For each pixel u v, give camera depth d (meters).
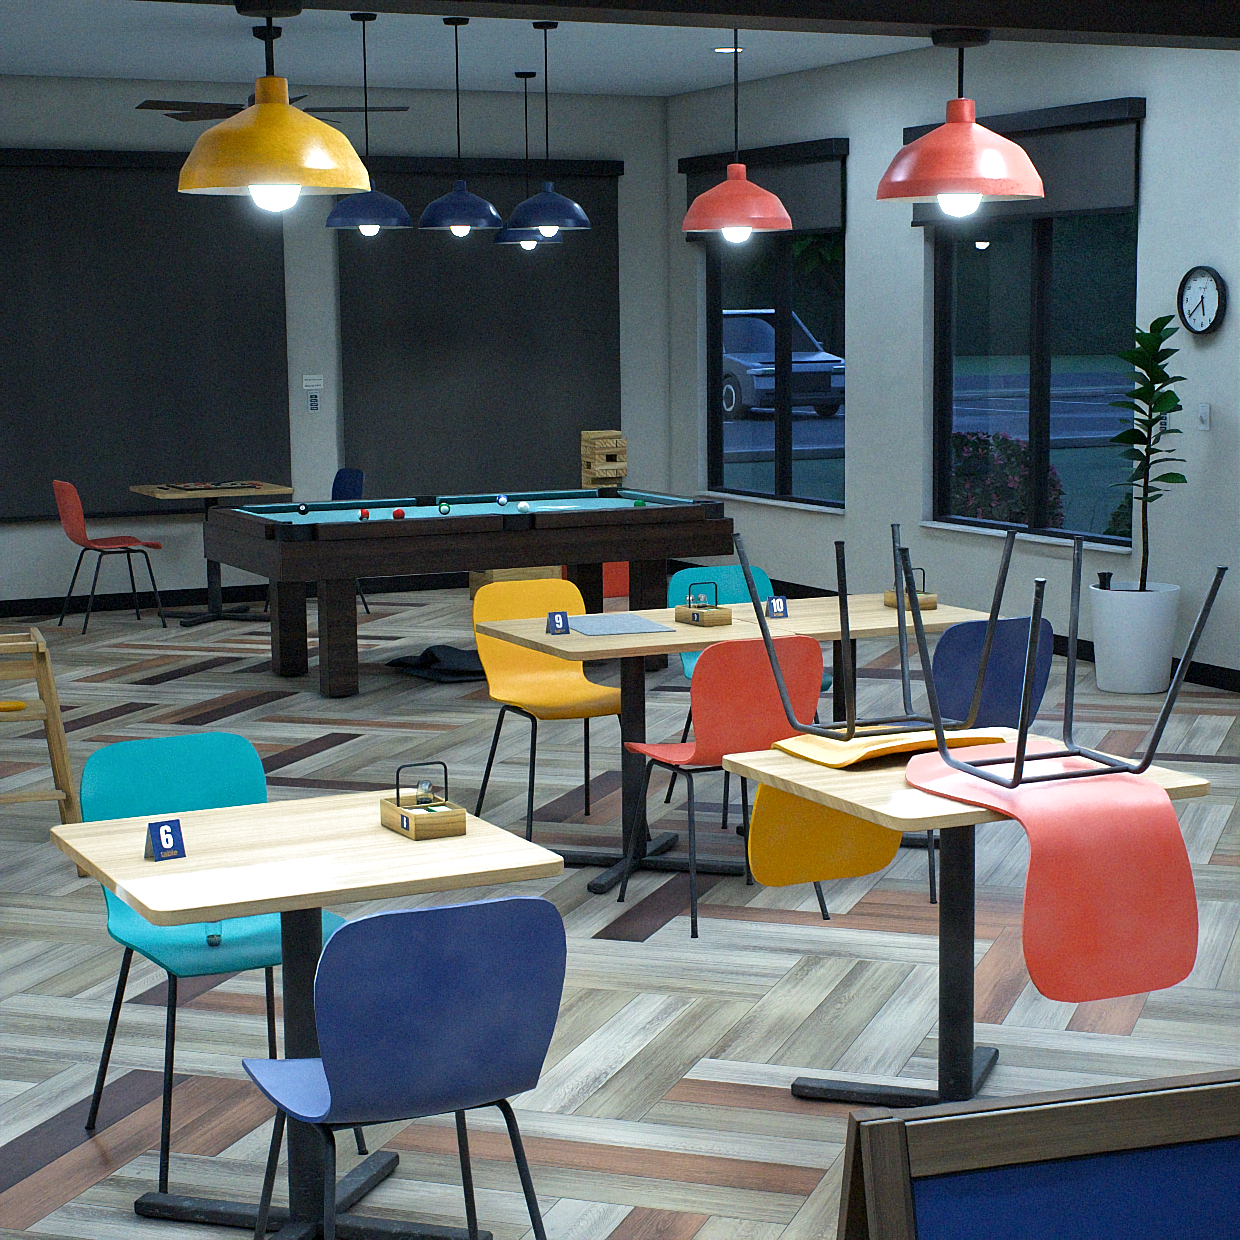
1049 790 4.644
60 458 13.672
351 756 9.282
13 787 8.753
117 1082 5.376
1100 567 11.398
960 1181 2.286
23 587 13.717
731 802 8.334
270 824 4.537
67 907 6.969
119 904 4.984
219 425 14.056
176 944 4.769
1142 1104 2.345
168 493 12.970
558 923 3.725
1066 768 4.852
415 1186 4.714
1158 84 10.773
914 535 12.857
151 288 13.791
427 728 9.886
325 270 14.279
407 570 10.549
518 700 7.726
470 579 14.246
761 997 5.974
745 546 14.587
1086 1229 2.320
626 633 7.136
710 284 14.911
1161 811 4.665
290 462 14.270
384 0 4.218
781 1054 5.517
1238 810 8.113
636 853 7.332
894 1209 2.257
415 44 12.030
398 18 10.961
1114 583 10.822
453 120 14.521
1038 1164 2.312
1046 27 4.788
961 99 4.813
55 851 7.699
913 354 12.743
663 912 6.825
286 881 4.080
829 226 13.333
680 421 15.257
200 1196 4.676
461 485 14.767
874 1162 2.256
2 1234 4.499
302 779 8.836
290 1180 4.447
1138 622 10.479
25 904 7.011
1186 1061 5.438
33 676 7.590
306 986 4.381
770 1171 4.772
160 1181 4.679
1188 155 10.620
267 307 14.102
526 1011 3.740
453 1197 4.653
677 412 15.286
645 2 4.401
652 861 7.325
